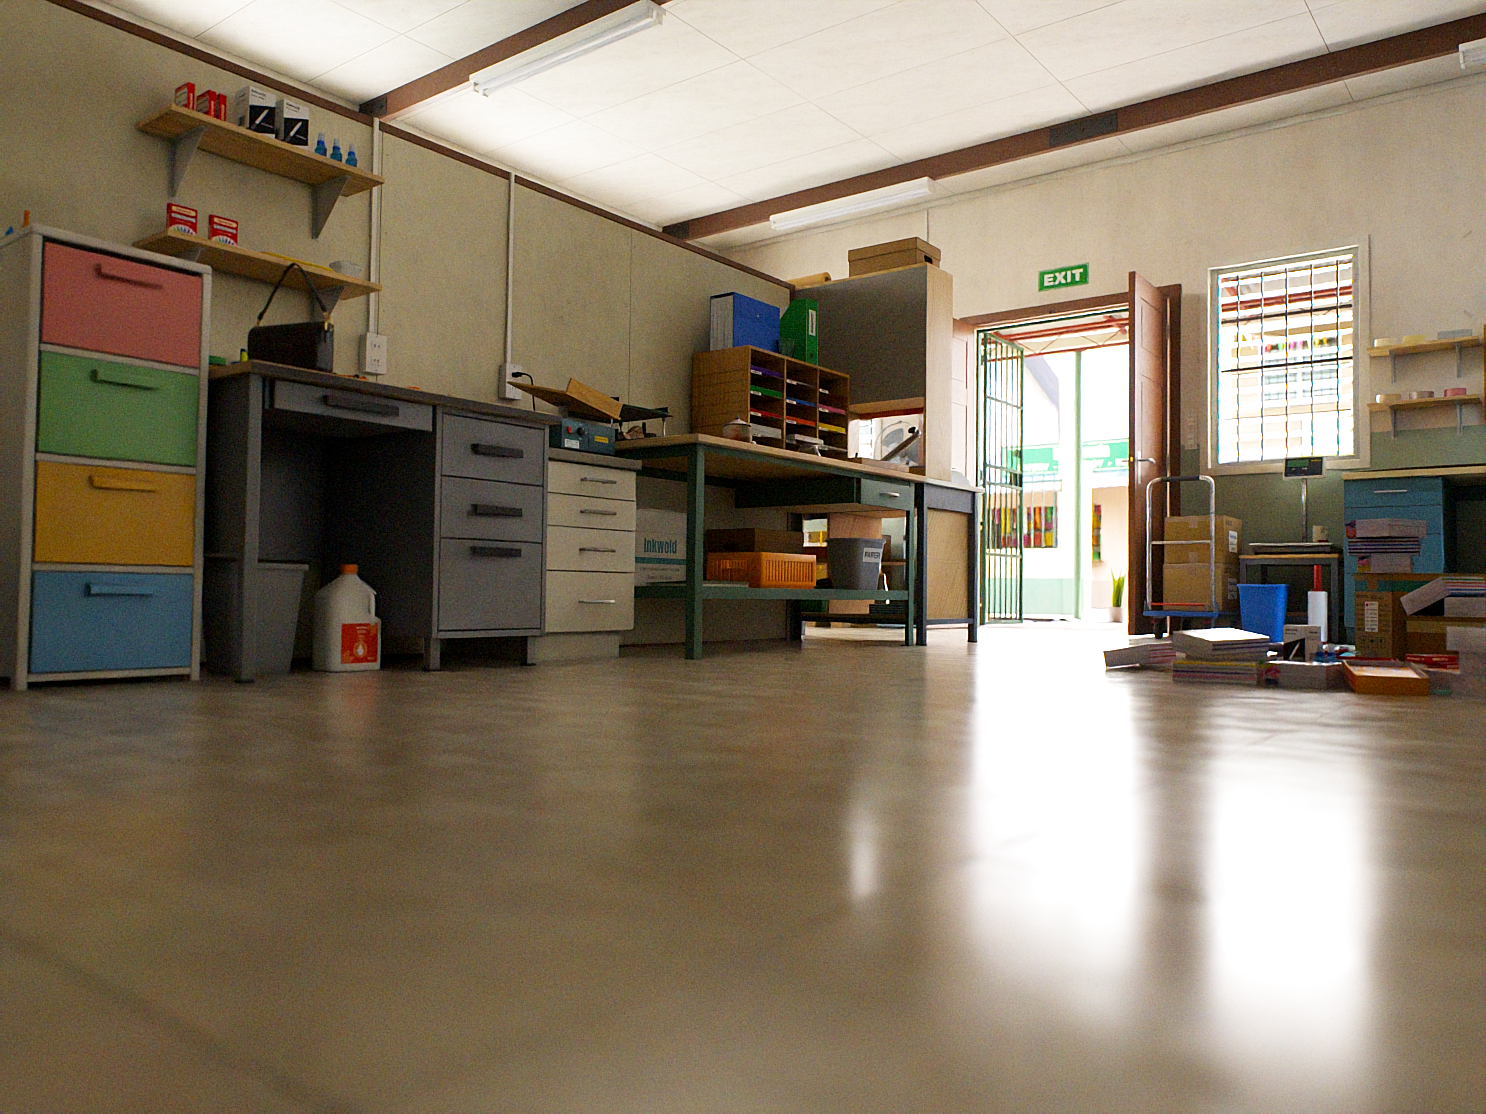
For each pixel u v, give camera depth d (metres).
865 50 5.615
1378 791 1.292
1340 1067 0.528
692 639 3.616
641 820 1.074
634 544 3.683
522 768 1.376
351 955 0.669
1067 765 1.459
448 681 2.645
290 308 3.231
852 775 1.356
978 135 6.635
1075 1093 0.496
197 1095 0.483
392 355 3.504
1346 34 5.393
